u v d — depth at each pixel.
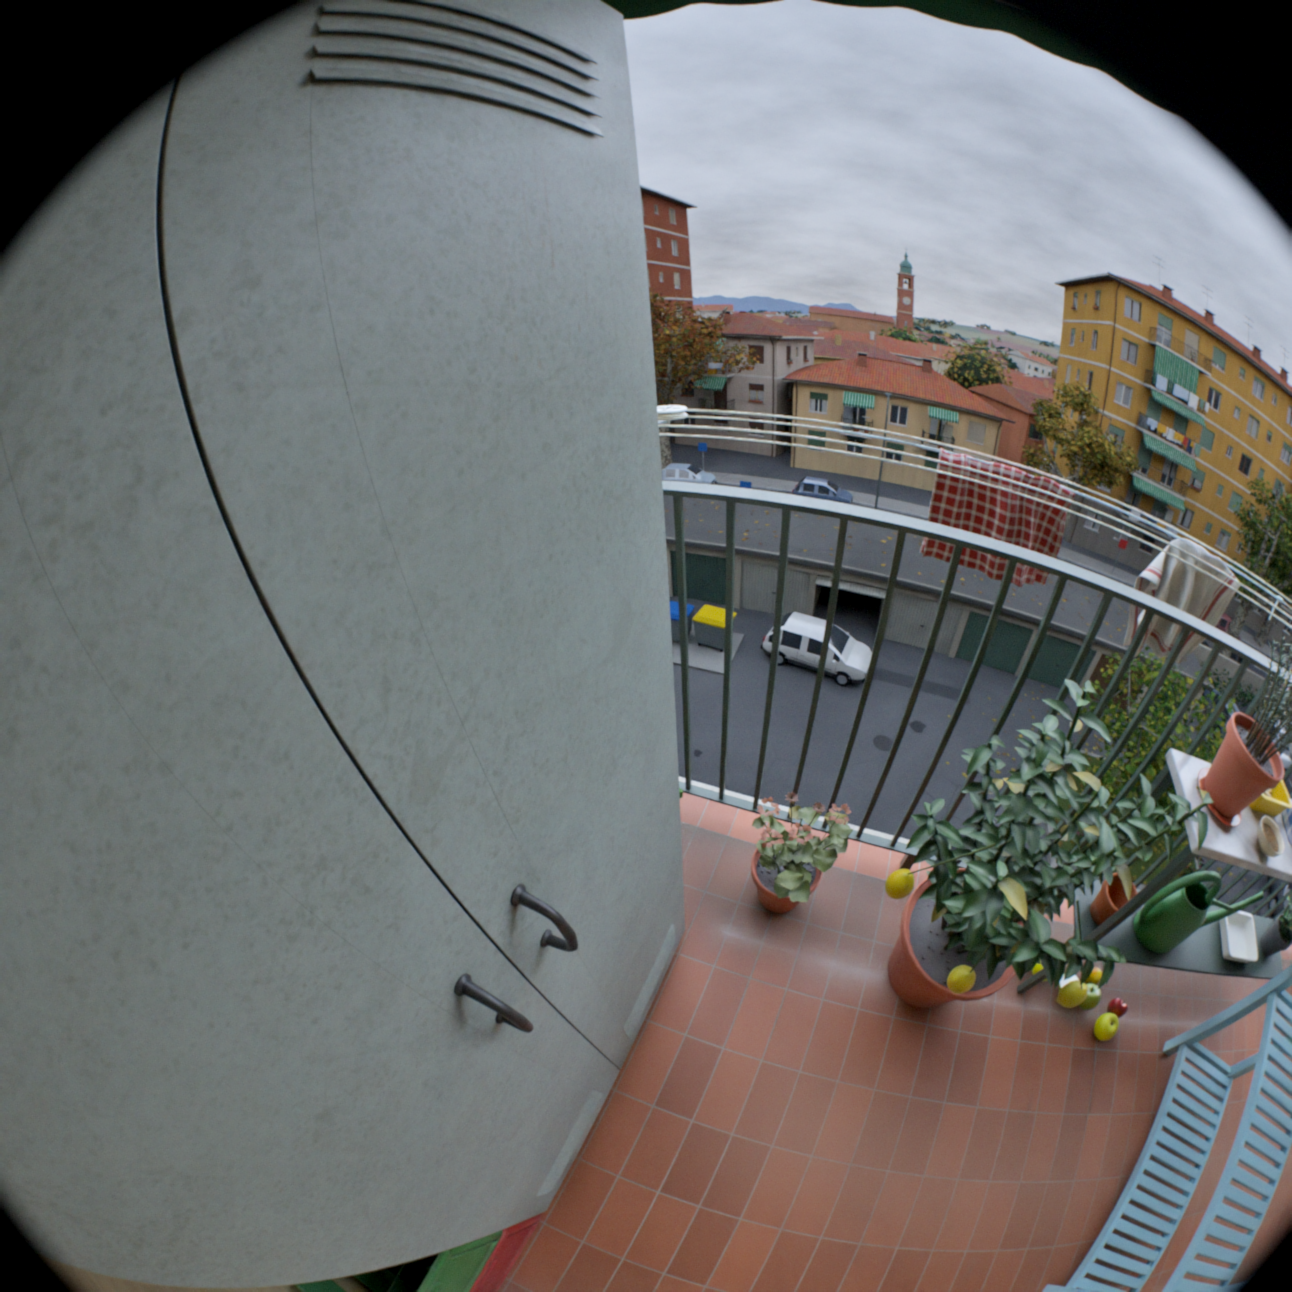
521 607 0.328
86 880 0.094
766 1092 0.984
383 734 0.242
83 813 0.094
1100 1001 0.940
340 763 0.218
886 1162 0.806
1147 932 0.762
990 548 0.689
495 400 0.242
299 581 0.172
